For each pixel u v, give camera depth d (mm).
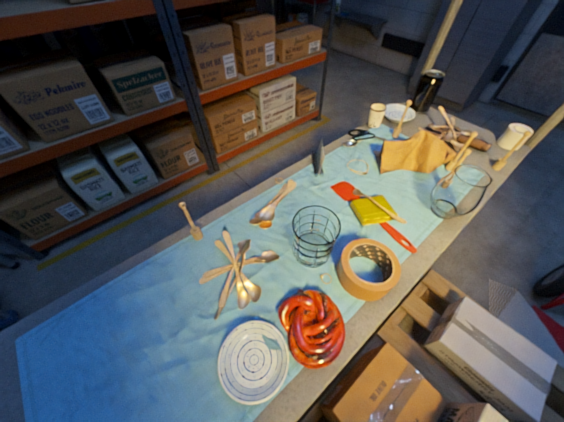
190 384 341
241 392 324
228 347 357
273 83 1788
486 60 2019
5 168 1062
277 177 610
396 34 2844
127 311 404
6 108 1115
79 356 363
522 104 2377
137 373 349
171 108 1368
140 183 1550
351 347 369
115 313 402
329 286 429
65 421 316
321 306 372
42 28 890
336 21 3229
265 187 588
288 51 1669
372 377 687
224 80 1495
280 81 1810
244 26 1376
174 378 345
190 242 489
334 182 596
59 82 1022
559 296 1172
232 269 431
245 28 1386
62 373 350
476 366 832
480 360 843
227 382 329
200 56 1321
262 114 1865
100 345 372
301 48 1722
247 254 466
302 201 557
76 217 1418
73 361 359
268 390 323
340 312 377
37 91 997
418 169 597
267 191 577
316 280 437
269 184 595
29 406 326
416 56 2772
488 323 919
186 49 1326
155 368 353
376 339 1020
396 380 681
